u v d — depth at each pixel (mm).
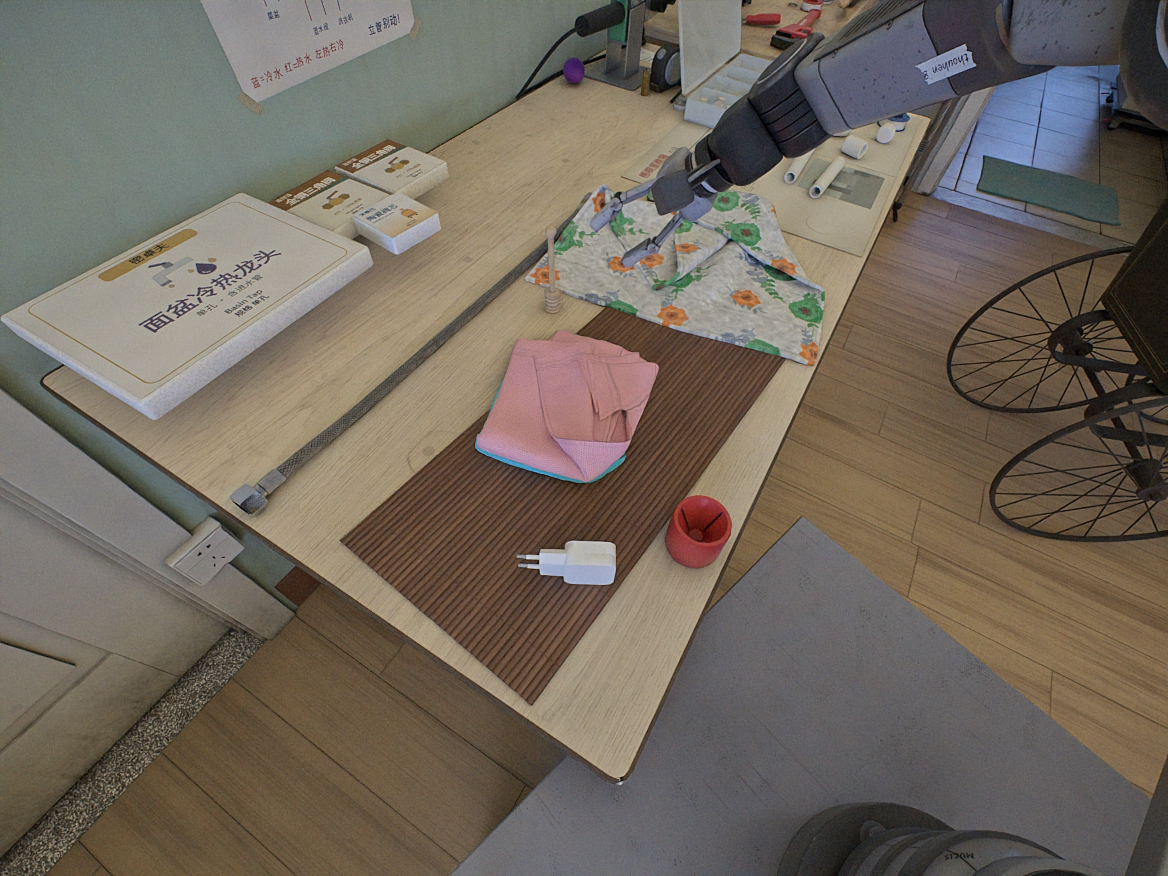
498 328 622
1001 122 2839
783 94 364
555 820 474
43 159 496
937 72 259
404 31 759
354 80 727
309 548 449
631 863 459
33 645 771
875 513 1356
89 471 642
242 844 903
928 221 2206
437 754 995
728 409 563
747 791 495
